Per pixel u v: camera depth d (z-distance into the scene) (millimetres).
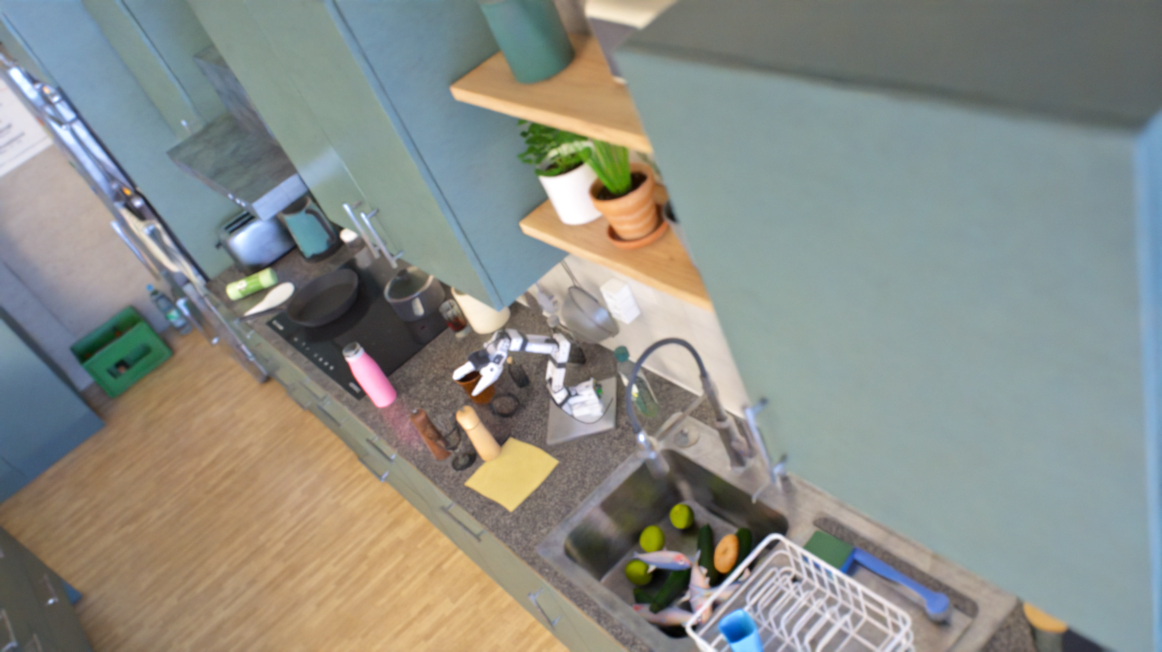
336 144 2254
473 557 3372
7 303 5399
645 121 1186
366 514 4088
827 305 1152
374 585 3775
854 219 1008
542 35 1714
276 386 5051
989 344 977
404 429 2901
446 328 3201
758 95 992
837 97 907
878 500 1385
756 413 1500
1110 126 725
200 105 3299
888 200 949
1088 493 1016
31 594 3720
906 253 981
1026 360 952
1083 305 848
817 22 1004
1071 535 1088
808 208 1054
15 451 5083
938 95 834
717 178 1150
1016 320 925
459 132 1969
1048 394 960
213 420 5031
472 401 2835
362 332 3363
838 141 947
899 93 858
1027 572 1210
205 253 4056
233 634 3857
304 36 1923
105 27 3472
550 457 2586
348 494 4223
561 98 1685
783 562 2104
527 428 2708
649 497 2506
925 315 1024
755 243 1181
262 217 2713
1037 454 1037
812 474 1493
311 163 2544
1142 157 716
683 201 1244
